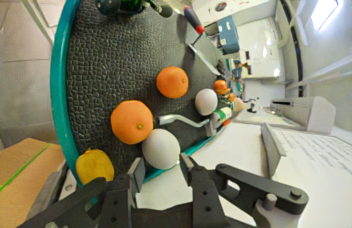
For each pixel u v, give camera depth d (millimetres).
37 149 303
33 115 342
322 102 158
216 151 261
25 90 269
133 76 137
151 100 166
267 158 167
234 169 51
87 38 77
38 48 276
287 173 98
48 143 437
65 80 72
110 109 118
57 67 53
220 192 52
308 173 70
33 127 341
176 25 186
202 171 58
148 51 148
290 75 893
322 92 287
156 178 170
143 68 147
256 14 958
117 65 116
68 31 53
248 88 1708
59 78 58
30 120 322
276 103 793
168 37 174
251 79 1570
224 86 320
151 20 138
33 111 340
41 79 364
